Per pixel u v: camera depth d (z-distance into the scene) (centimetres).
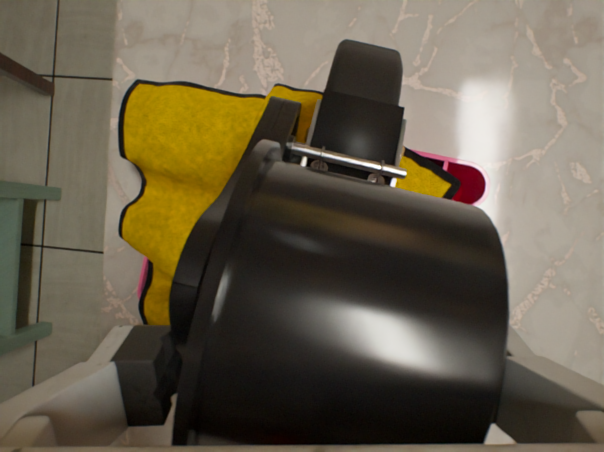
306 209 8.9
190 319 10.0
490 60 34.1
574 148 33.6
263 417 8.2
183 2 36.7
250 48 36.1
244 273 8.1
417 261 8.4
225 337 7.9
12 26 128.7
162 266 32.4
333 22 35.3
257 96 30.2
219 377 8.0
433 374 7.8
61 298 129.4
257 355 7.9
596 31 33.2
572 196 33.7
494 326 8.0
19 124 129.3
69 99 127.4
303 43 35.6
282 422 8.1
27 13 128.1
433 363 7.8
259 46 36.1
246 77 36.3
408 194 10.2
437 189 27.7
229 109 29.1
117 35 37.4
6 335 114.2
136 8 37.1
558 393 8.1
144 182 34.4
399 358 7.8
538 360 8.9
